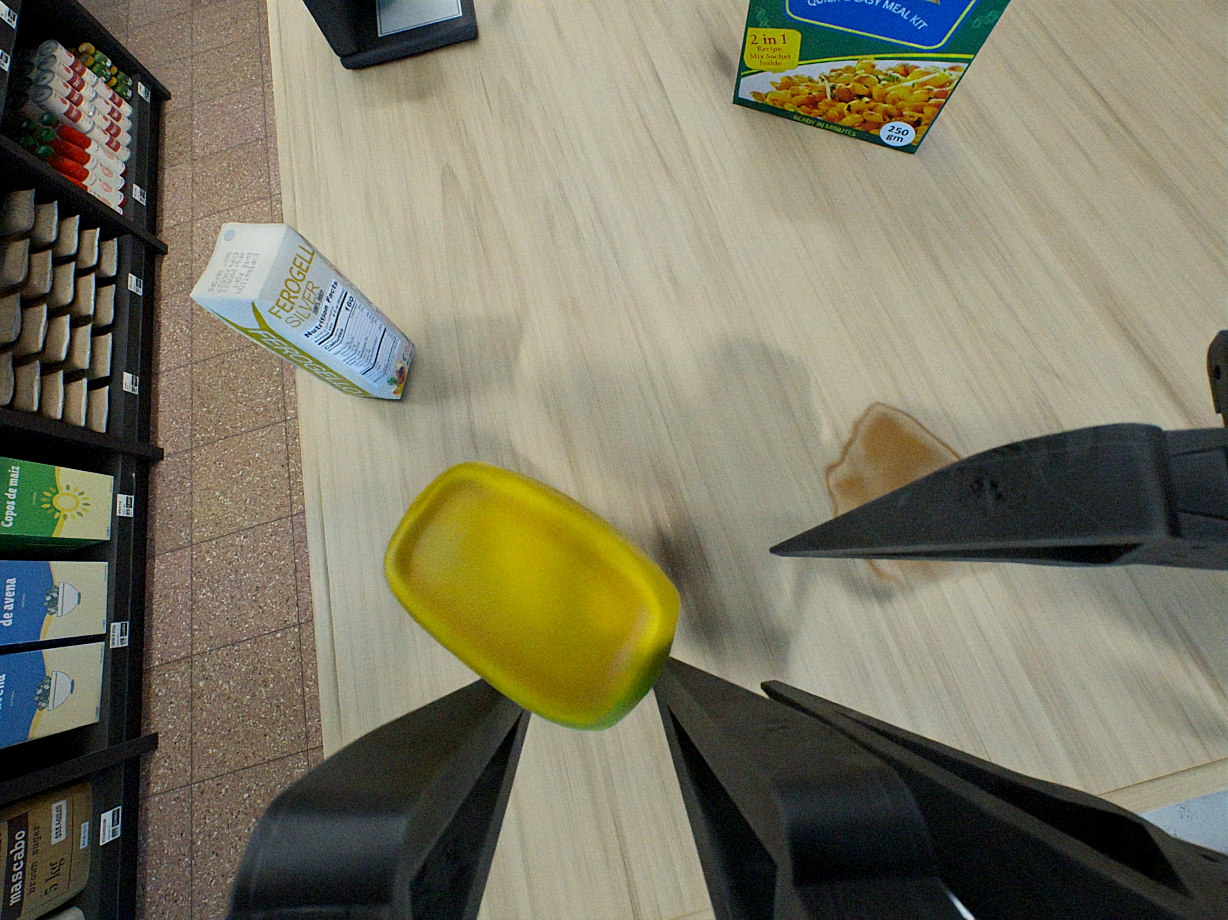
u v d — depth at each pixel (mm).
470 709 87
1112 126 278
